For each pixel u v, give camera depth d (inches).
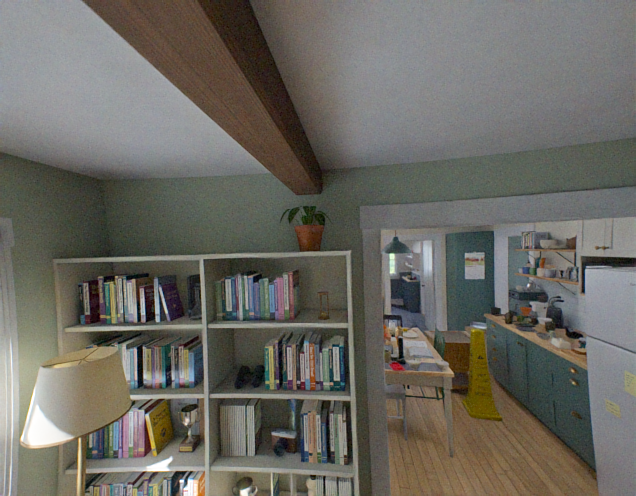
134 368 59.81
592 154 56.09
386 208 59.84
